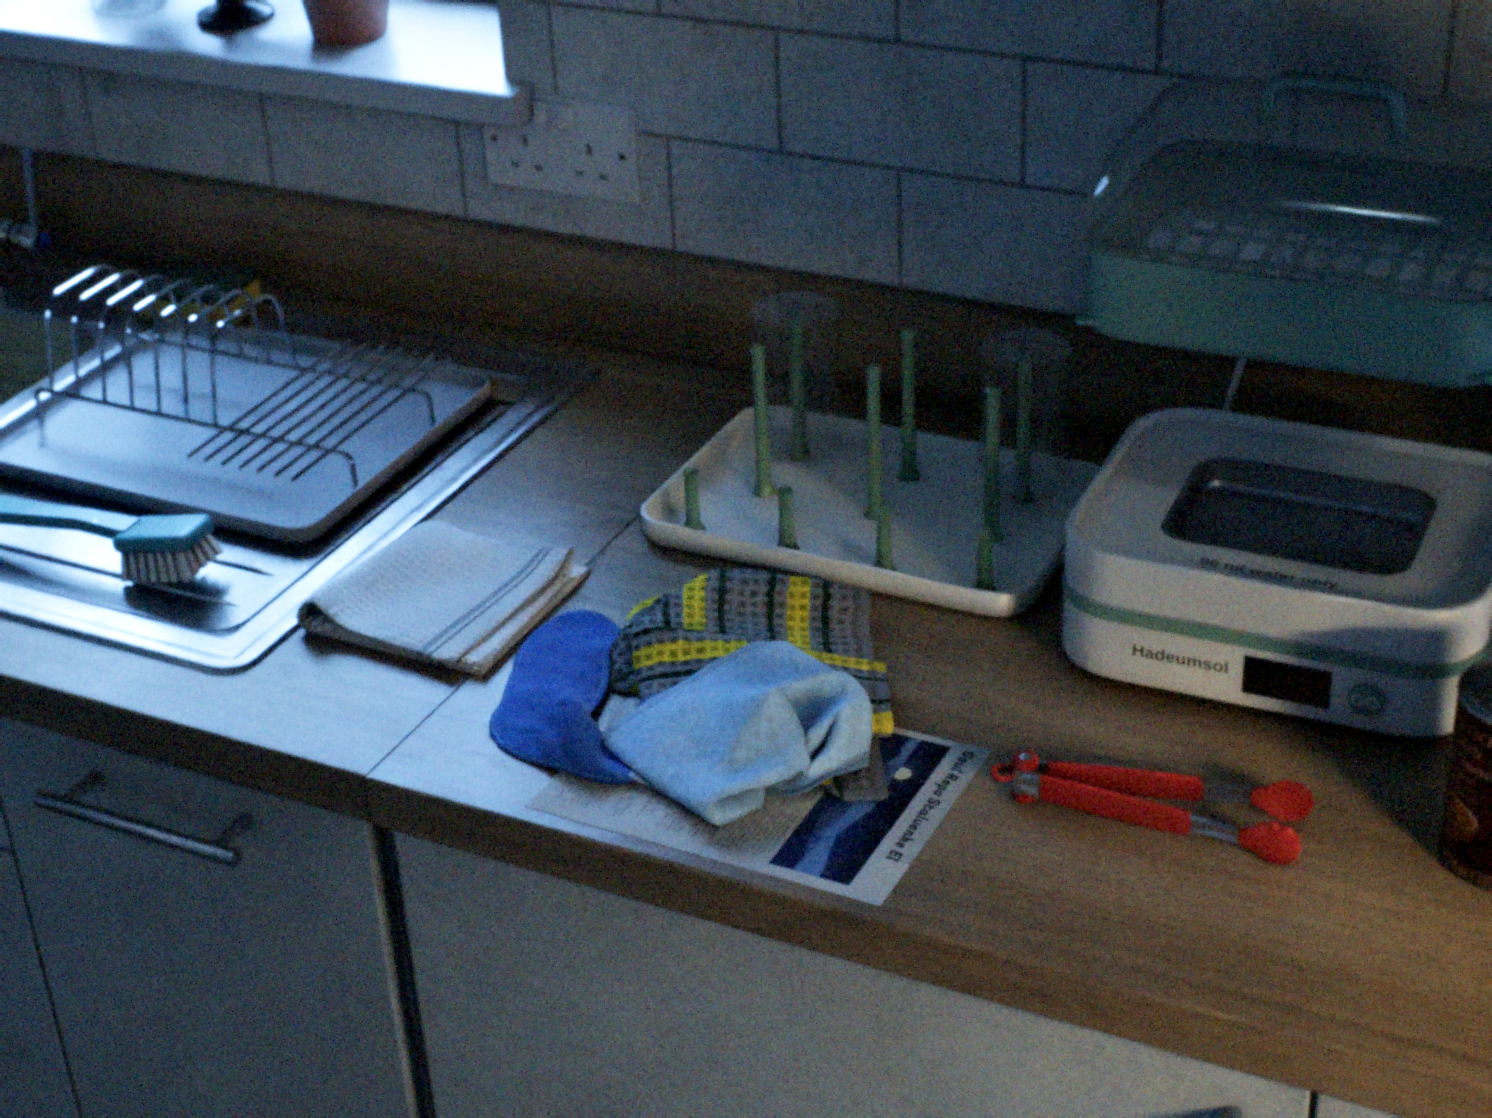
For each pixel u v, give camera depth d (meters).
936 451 1.837
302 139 2.106
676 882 1.436
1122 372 1.830
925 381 1.915
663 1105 1.572
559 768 1.509
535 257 2.033
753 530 1.757
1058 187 1.797
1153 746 1.509
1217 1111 1.355
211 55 2.070
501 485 1.842
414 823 1.518
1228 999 1.303
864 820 1.457
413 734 1.559
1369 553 1.565
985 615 1.645
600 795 1.491
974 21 1.763
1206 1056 1.313
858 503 1.784
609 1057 1.573
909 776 1.493
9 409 1.989
